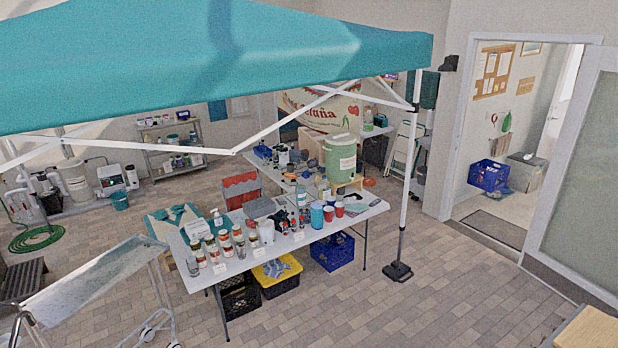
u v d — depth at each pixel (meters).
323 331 2.698
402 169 5.191
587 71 2.403
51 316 1.786
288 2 5.681
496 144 4.328
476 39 3.108
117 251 2.269
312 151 4.367
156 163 5.454
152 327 2.788
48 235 4.044
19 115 1.245
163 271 3.401
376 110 5.080
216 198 4.729
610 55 2.261
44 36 1.605
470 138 4.004
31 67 1.288
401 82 4.742
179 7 2.088
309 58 1.827
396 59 2.178
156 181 5.287
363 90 5.461
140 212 4.455
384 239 3.756
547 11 2.568
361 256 3.509
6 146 4.339
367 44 2.033
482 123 4.029
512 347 2.518
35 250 3.774
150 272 2.452
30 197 4.196
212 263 2.378
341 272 3.303
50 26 1.697
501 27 2.877
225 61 1.577
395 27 4.572
